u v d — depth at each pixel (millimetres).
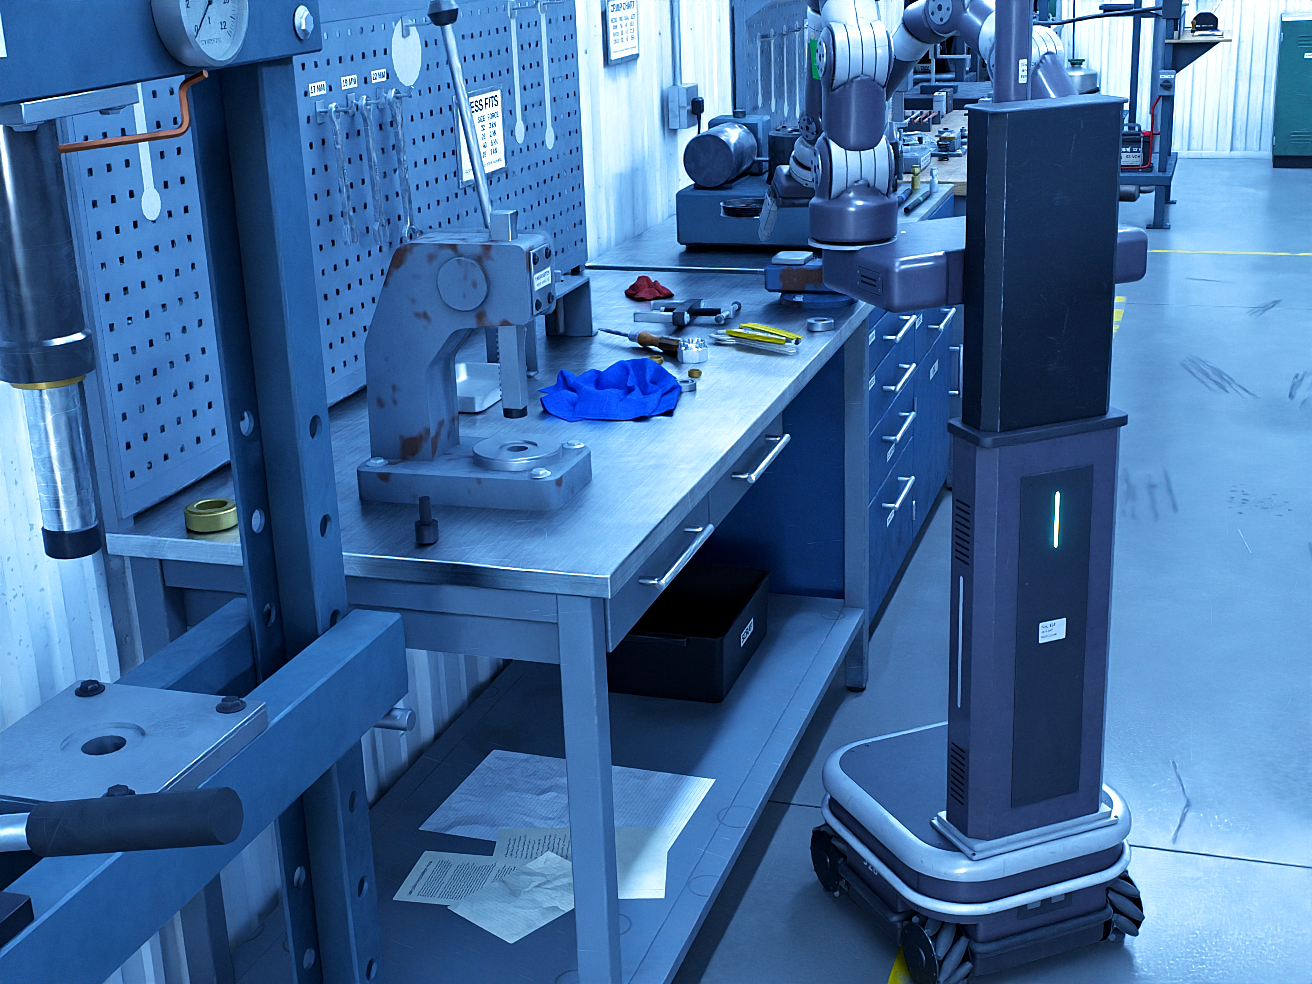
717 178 3836
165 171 2211
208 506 2215
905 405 4143
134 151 2146
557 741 3135
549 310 2237
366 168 2724
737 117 4033
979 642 2520
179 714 1612
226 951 2424
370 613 1898
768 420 2637
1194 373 6142
